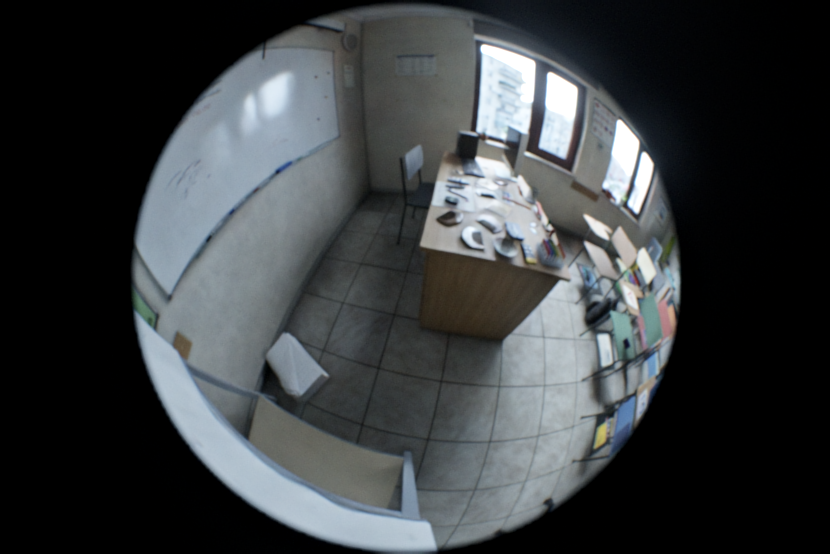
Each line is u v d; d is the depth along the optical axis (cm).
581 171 134.3
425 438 85.8
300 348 109.0
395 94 137.4
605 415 51.2
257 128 56.4
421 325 129.1
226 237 66.1
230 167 52.6
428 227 79.7
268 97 48.4
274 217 100.8
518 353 116.9
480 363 115.1
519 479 53.3
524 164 165.8
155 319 19.1
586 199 157.5
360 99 141.7
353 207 212.5
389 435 87.2
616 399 63.5
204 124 21.0
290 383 88.1
